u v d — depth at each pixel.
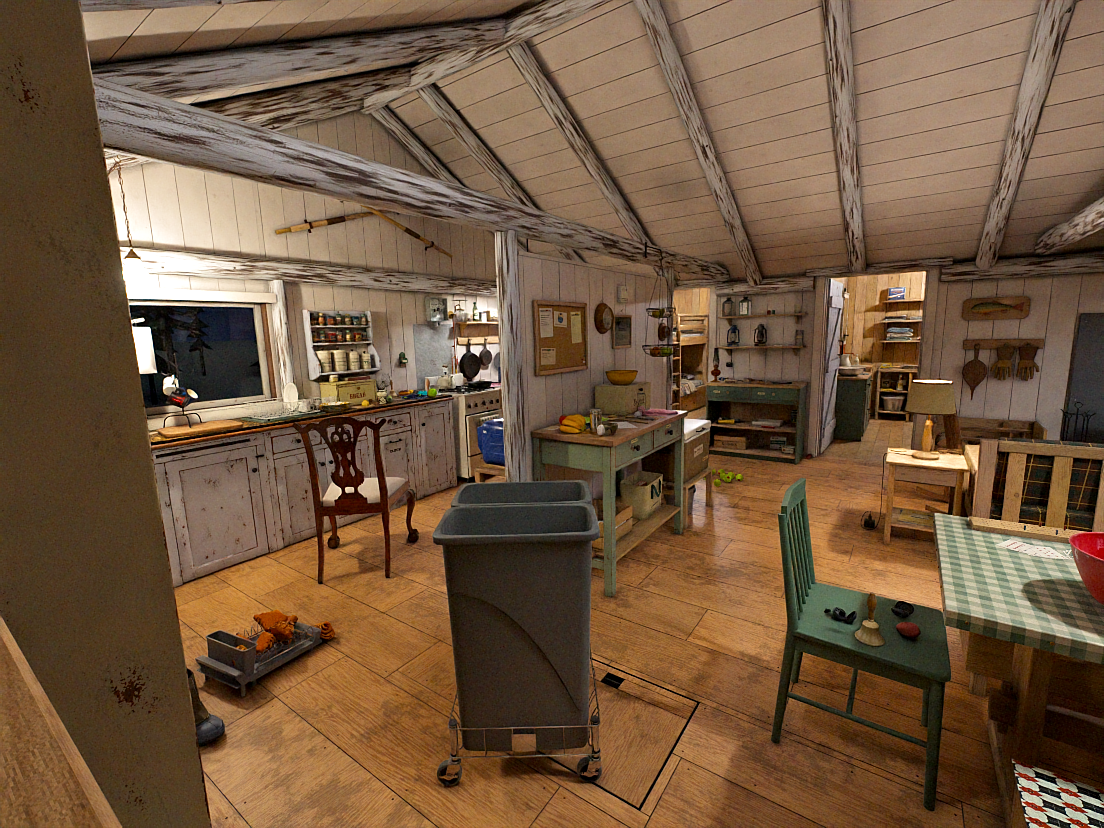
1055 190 3.694
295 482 3.616
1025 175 3.637
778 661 2.206
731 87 3.532
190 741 0.409
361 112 4.400
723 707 1.948
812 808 1.530
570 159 4.589
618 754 1.748
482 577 1.517
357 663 2.279
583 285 3.300
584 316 3.310
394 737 1.851
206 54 2.012
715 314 6.005
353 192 1.896
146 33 1.664
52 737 0.068
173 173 3.331
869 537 3.457
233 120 1.543
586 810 1.546
